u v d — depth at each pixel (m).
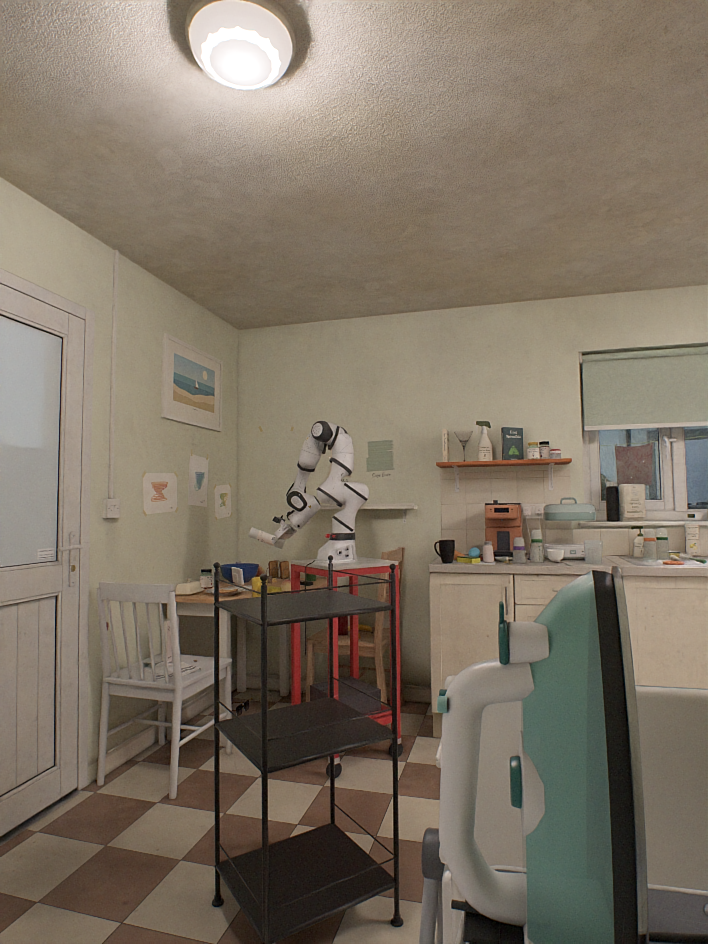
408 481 3.486
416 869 1.798
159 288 2.976
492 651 2.741
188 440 3.218
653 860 0.620
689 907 0.446
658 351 3.176
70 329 2.351
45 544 2.216
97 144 1.852
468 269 2.902
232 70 1.424
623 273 2.956
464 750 0.436
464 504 3.381
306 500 2.908
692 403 3.147
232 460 3.729
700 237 2.547
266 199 2.216
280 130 1.803
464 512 3.378
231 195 2.182
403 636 3.438
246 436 3.794
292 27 1.389
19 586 2.069
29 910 1.602
